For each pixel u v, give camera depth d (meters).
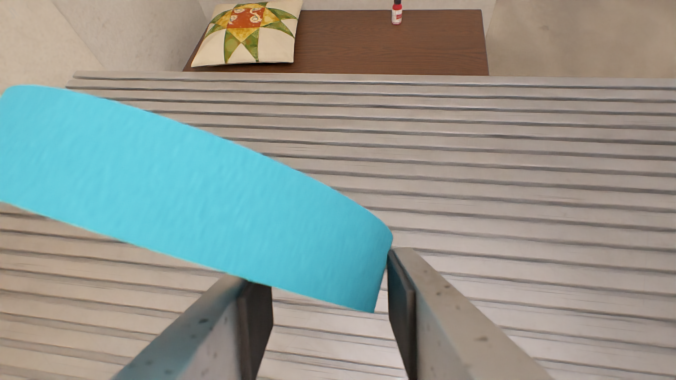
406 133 0.618
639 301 0.431
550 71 1.803
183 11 1.411
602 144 0.559
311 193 0.077
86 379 0.445
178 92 0.727
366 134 0.617
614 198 0.507
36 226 0.578
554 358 0.407
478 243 0.490
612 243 0.473
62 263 0.536
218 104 0.695
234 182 0.069
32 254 0.564
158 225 0.064
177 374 0.052
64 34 0.893
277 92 0.705
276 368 0.429
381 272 0.105
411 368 0.083
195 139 0.069
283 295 0.477
